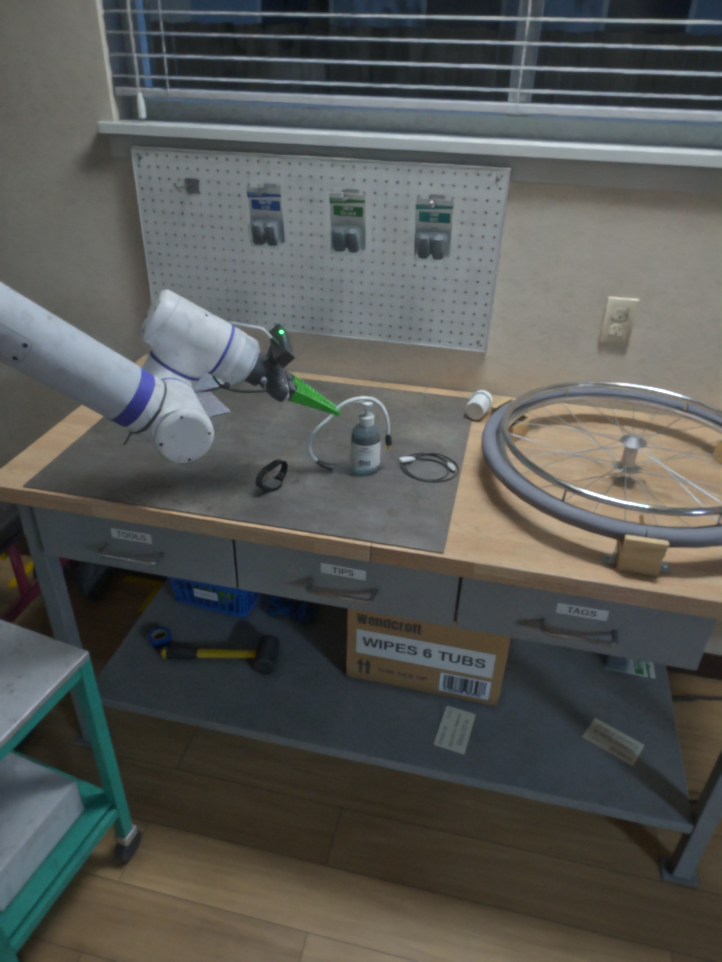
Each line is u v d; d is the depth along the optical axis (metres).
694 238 1.565
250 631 2.036
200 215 1.775
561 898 1.622
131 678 1.882
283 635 2.025
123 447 1.580
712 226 1.544
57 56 1.675
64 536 1.517
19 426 2.305
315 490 1.449
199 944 1.526
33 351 1.014
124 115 1.764
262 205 1.682
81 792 1.580
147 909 1.585
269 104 1.719
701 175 1.489
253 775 1.872
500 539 1.328
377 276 1.752
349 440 1.627
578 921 1.581
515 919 1.582
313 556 1.384
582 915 1.592
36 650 1.339
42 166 1.825
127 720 2.012
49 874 1.427
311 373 1.958
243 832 1.740
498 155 1.545
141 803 1.799
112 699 1.823
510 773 1.664
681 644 1.290
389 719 1.787
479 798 1.829
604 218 1.585
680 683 2.165
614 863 1.693
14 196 1.887
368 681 1.889
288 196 1.700
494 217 1.618
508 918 1.583
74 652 1.337
